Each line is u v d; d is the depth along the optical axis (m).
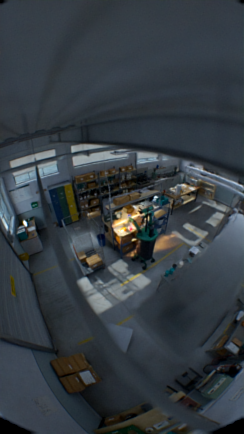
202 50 0.103
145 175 7.110
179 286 0.531
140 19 0.063
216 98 0.349
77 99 0.559
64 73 0.258
